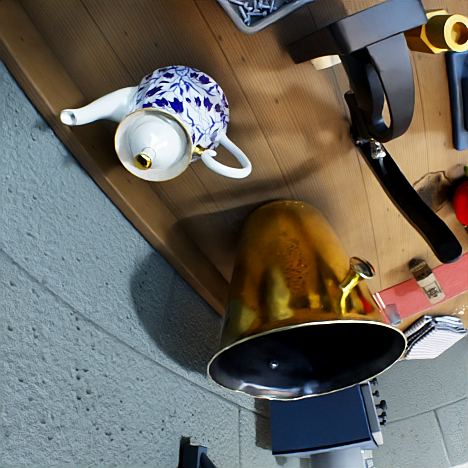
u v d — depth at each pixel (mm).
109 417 196
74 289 221
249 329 221
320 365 339
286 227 318
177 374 313
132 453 196
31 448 122
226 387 292
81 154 262
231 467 316
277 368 344
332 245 297
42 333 175
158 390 268
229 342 228
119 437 194
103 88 275
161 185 371
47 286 198
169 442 244
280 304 224
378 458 668
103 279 260
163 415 256
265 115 307
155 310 321
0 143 180
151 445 221
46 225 213
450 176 356
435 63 248
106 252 278
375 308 231
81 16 213
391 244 453
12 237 176
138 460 197
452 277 524
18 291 168
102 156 286
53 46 231
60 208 234
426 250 466
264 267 273
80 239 248
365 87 189
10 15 171
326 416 393
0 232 167
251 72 272
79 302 222
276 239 303
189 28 237
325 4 218
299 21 232
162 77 224
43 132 233
